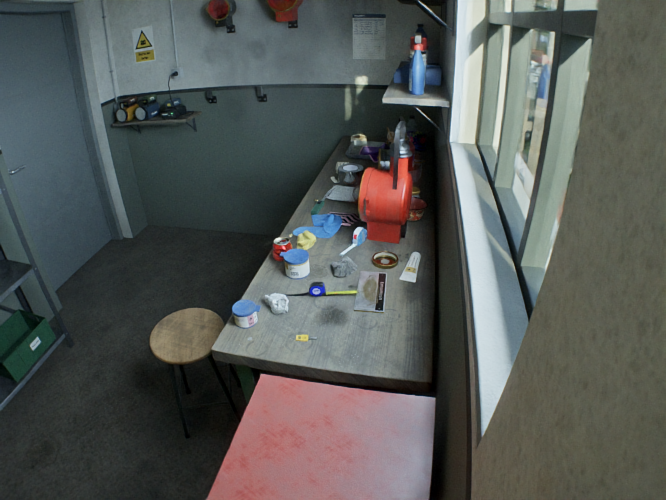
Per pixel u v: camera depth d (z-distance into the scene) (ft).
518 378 1.035
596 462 0.502
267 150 9.641
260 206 10.536
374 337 3.627
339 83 8.439
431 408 2.325
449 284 3.230
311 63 8.311
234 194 10.501
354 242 4.938
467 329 2.064
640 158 0.490
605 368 0.548
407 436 2.165
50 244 8.528
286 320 3.845
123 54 8.887
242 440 2.155
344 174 6.378
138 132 10.036
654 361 0.412
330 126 9.012
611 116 0.584
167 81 9.119
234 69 8.686
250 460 2.043
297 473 1.979
